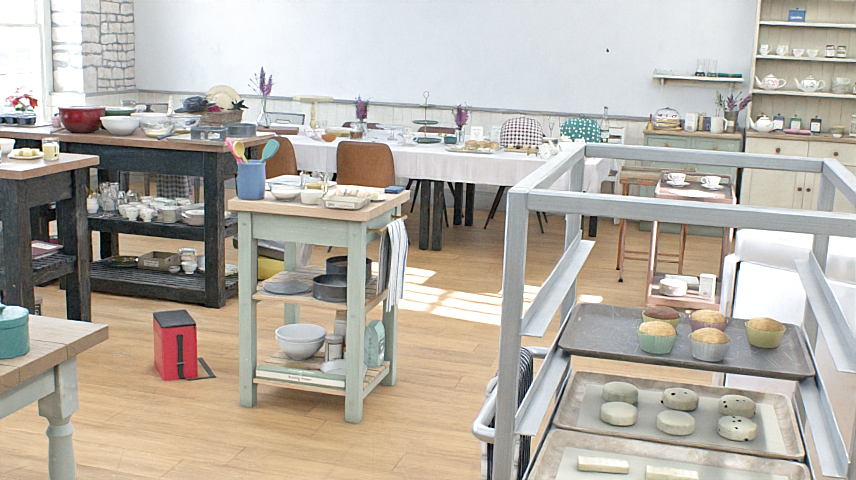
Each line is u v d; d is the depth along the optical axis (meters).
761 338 1.634
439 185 7.101
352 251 3.836
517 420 1.270
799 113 8.118
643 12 8.321
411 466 3.605
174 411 4.035
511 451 1.269
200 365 4.597
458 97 8.915
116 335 4.991
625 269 6.842
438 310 5.662
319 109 9.263
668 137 7.998
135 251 6.855
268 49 9.335
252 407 4.111
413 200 8.623
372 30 9.015
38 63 8.854
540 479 1.415
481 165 6.856
